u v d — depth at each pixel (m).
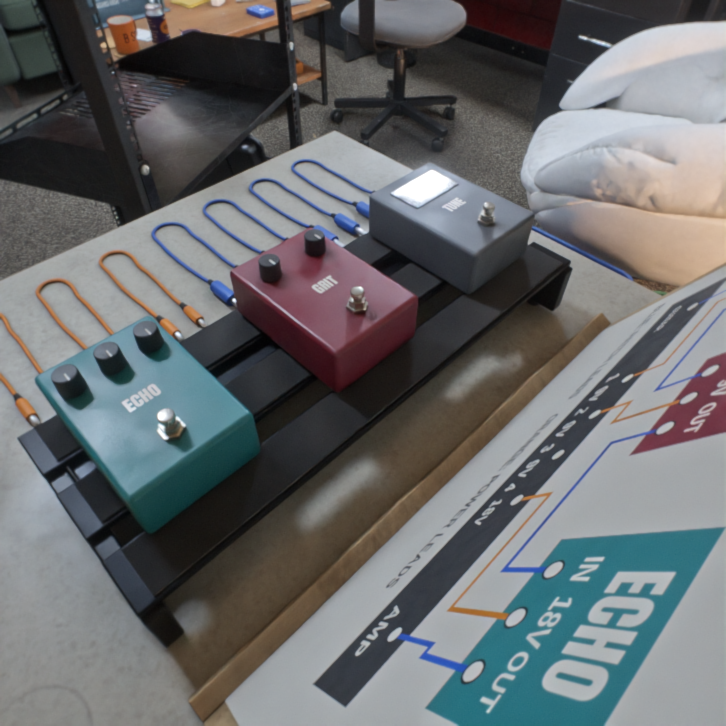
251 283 0.411
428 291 0.477
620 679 0.124
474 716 0.148
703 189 1.093
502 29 2.983
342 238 0.627
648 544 0.162
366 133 2.228
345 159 0.743
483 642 0.178
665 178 1.113
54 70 2.547
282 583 0.372
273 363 0.420
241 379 0.410
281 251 0.436
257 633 0.340
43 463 0.364
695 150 1.086
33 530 0.396
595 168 1.189
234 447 0.338
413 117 2.328
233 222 0.646
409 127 2.460
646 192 1.144
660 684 0.115
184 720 0.321
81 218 1.988
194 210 0.662
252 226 0.641
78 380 0.335
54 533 0.395
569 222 1.323
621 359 0.373
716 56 1.479
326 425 0.383
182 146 0.937
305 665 0.274
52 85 2.733
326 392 0.481
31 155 0.804
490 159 2.278
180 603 0.364
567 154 1.276
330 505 0.410
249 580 0.374
